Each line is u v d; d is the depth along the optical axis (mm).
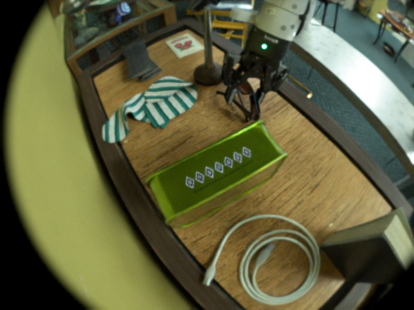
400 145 508
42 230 97
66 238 127
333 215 329
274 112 451
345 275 250
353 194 349
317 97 1684
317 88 1744
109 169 361
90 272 124
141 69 475
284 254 296
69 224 150
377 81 665
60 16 650
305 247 297
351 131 1506
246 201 348
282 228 321
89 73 518
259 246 301
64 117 320
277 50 320
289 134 422
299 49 756
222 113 446
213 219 330
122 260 211
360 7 3174
